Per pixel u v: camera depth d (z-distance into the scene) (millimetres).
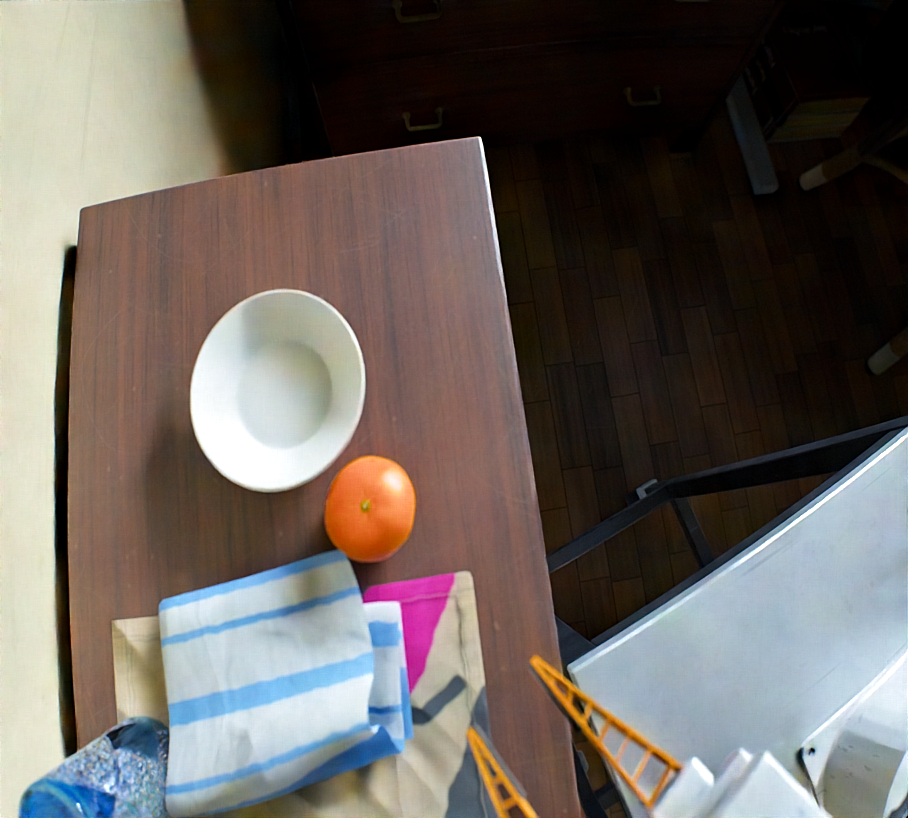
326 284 343
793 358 1172
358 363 308
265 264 346
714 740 335
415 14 826
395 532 281
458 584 305
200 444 297
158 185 526
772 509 1102
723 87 1070
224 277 345
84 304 341
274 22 1152
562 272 1212
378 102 997
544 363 1168
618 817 979
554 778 284
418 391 329
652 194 1255
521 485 317
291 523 313
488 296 342
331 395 320
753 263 1220
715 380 1161
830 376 1163
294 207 355
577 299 1199
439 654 297
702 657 347
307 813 278
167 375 331
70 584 304
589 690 343
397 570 307
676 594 377
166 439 323
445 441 323
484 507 315
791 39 1186
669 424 1141
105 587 304
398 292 342
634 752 334
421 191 357
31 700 273
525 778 284
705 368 1166
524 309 1194
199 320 338
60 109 361
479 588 305
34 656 283
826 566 358
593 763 1002
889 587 354
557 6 845
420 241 350
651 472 1120
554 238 1230
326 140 1068
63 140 365
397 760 284
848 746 313
